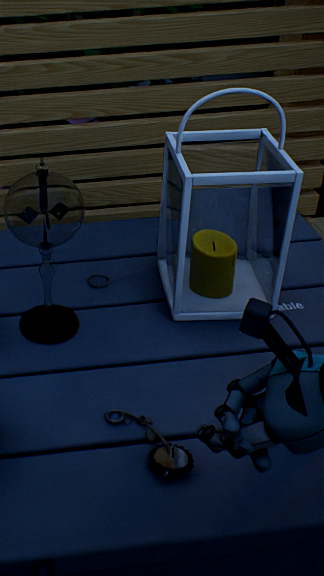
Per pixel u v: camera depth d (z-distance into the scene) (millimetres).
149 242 933
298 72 1022
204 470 582
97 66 964
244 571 594
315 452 594
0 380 697
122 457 599
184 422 633
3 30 923
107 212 1105
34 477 585
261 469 474
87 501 560
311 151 1077
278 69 994
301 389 442
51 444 617
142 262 888
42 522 544
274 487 563
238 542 532
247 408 506
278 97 1020
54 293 834
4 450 614
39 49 943
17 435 629
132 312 791
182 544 526
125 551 523
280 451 597
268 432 462
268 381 468
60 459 601
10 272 882
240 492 561
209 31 952
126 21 933
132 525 538
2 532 538
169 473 567
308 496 554
